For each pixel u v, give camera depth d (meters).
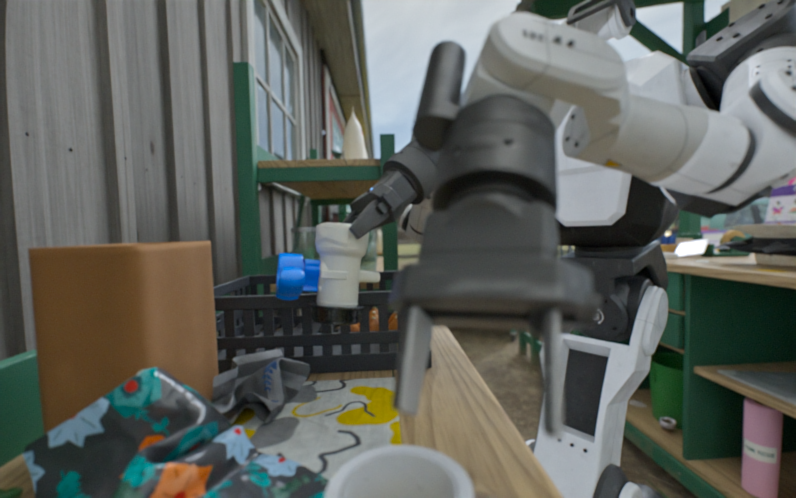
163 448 0.302
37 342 0.323
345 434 0.400
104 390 0.329
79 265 0.323
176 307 0.389
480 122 0.243
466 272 0.209
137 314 0.329
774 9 0.456
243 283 0.811
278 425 0.422
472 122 0.247
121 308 0.324
